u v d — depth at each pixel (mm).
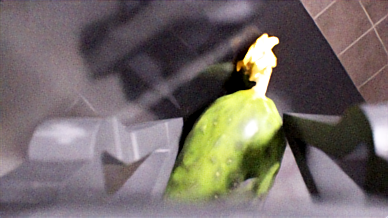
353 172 179
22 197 53
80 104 138
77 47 126
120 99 139
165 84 138
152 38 128
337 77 148
